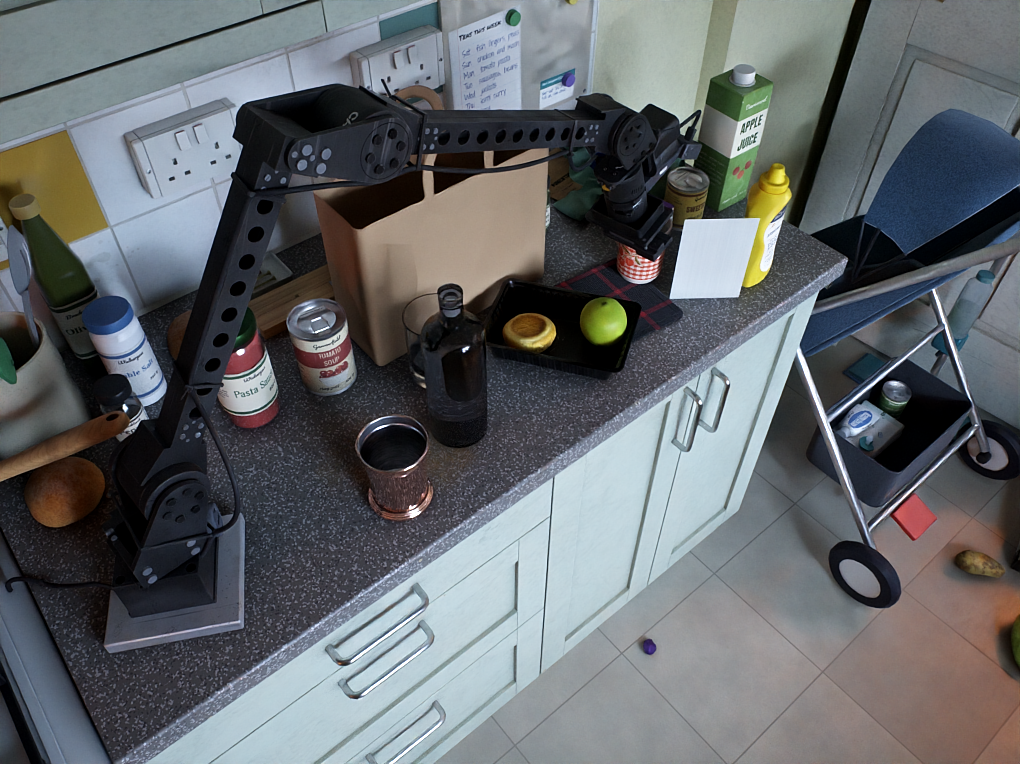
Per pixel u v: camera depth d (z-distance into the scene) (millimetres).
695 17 1702
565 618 1536
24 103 685
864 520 1831
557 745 1696
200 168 1133
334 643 1014
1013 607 1899
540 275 1287
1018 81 1797
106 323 1012
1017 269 2018
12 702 862
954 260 1398
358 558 964
